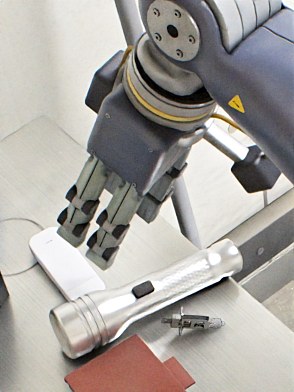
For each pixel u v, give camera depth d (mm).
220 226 1850
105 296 920
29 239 1014
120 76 748
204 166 1724
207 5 640
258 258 1914
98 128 750
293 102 655
